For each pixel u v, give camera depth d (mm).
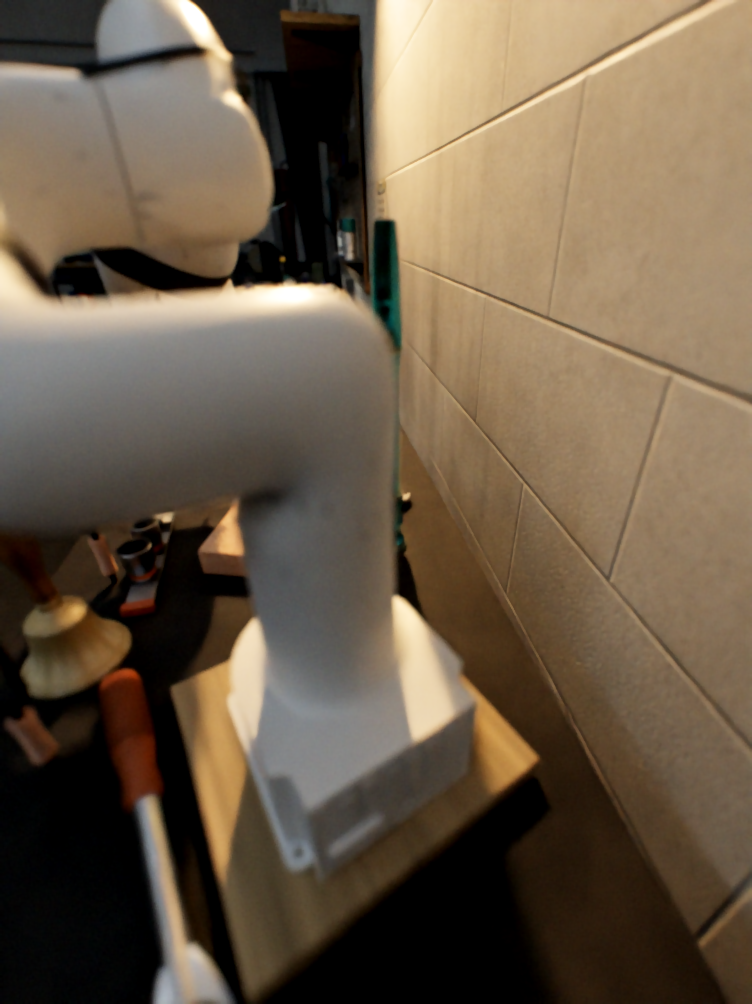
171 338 149
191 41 273
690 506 330
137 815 279
